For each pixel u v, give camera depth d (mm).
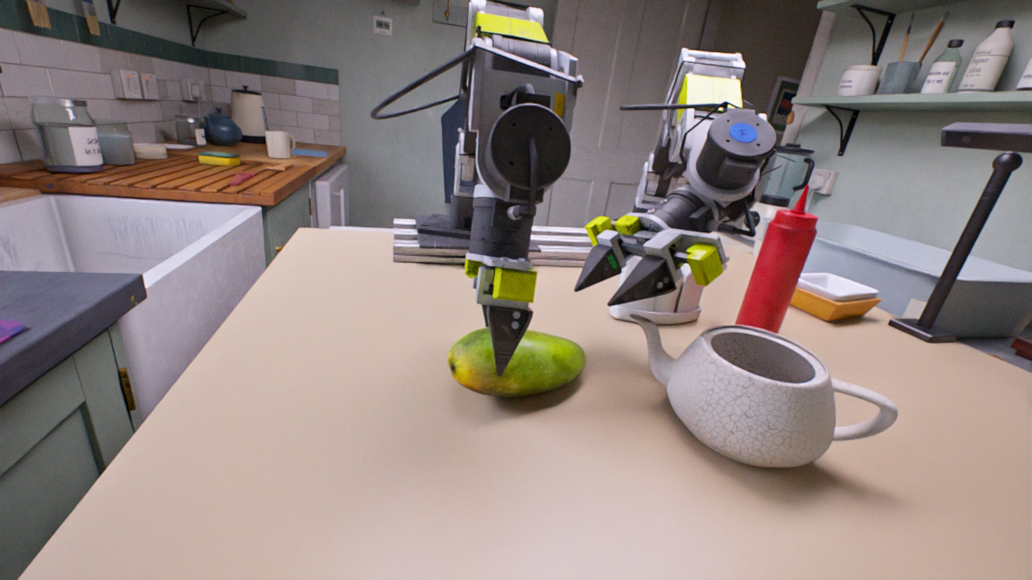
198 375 363
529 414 367
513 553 247
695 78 541
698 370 346
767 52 2626
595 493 295
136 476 265
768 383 310
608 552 255
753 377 315
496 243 351
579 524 271
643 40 2305
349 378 384
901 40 1384
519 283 301
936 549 285
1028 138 540
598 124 2419
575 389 410
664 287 393
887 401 318
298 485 273
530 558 246
